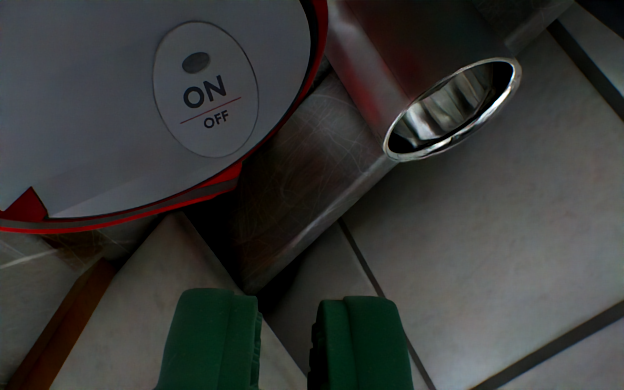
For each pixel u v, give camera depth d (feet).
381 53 0.656
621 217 0.933
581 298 0.967
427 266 1.139
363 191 1.125
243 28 0.364
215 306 0.279
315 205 1.152
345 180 1.108
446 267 1.114
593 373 0.955
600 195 0.952
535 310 1.012
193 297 0.288
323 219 1.151
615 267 0.937
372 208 1.219
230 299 0.286
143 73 0.359
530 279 1.018
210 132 0.432
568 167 0.982
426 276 1.140
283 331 1.368
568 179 0.981
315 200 1.152
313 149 1.157
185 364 0.246
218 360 0.249
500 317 1.049
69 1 0.301
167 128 0.410
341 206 1.137
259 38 0.377
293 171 1.189
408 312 1.164
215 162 0.466
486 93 0.738
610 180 0.943
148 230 1.328
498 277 1.052
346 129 1.108
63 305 1.246
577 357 0.969
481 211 1.073
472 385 1.083
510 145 1.041
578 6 0.975
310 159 1.161
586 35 0.966
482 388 1.075
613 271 0.939
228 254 1.305
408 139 0.752
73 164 0.399
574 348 0.973
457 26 0.643
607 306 0.946
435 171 1.131
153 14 0.328
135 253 1.341
